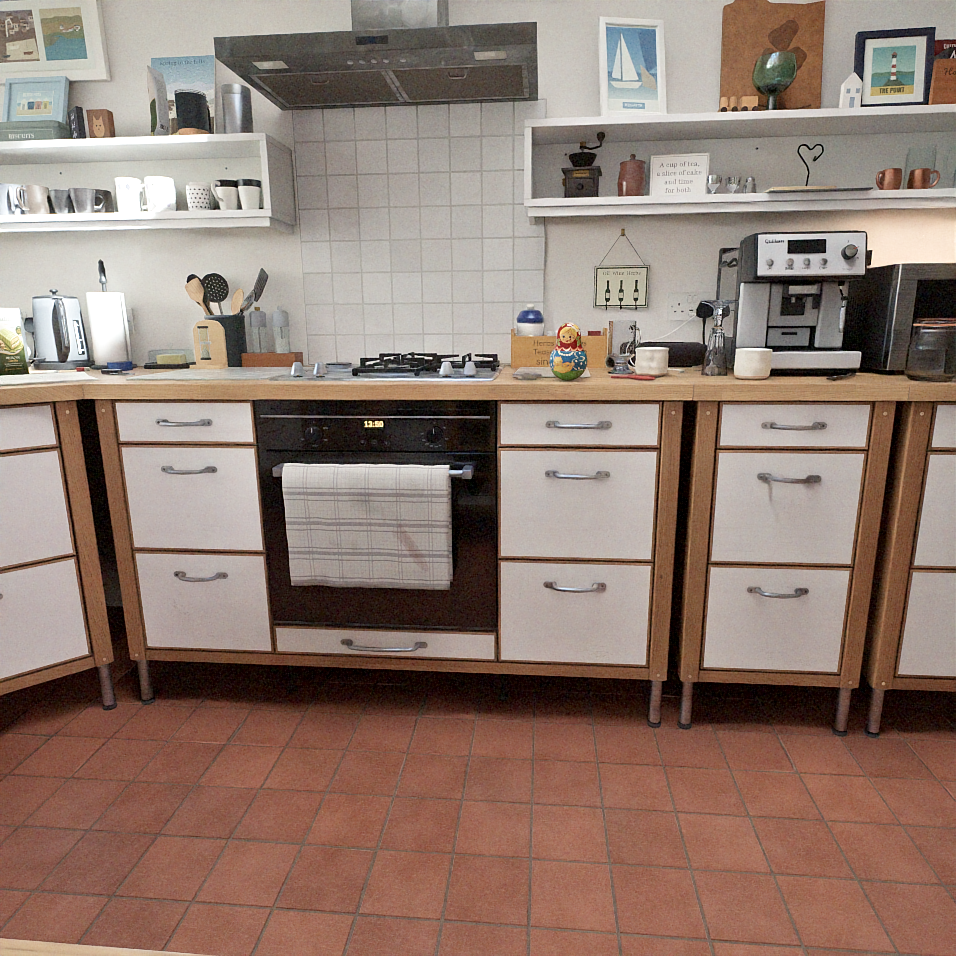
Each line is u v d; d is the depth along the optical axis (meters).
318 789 1.553
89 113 1.990
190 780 1.587
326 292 2.209
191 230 2.210
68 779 1.598
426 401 1.624
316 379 1.705
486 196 2.096
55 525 1.713
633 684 1.983
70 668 1.790
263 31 2.054
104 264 2.262
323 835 1.414
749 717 1.815
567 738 1.732
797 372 1.714
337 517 1.635
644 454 1.607
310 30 2.041
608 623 1.714
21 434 1.633
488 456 1.641
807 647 1.680
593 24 1.969
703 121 1.819
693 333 2.140
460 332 2.199
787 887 1.276
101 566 2.525
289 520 1.648
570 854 1.359
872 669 1.690
